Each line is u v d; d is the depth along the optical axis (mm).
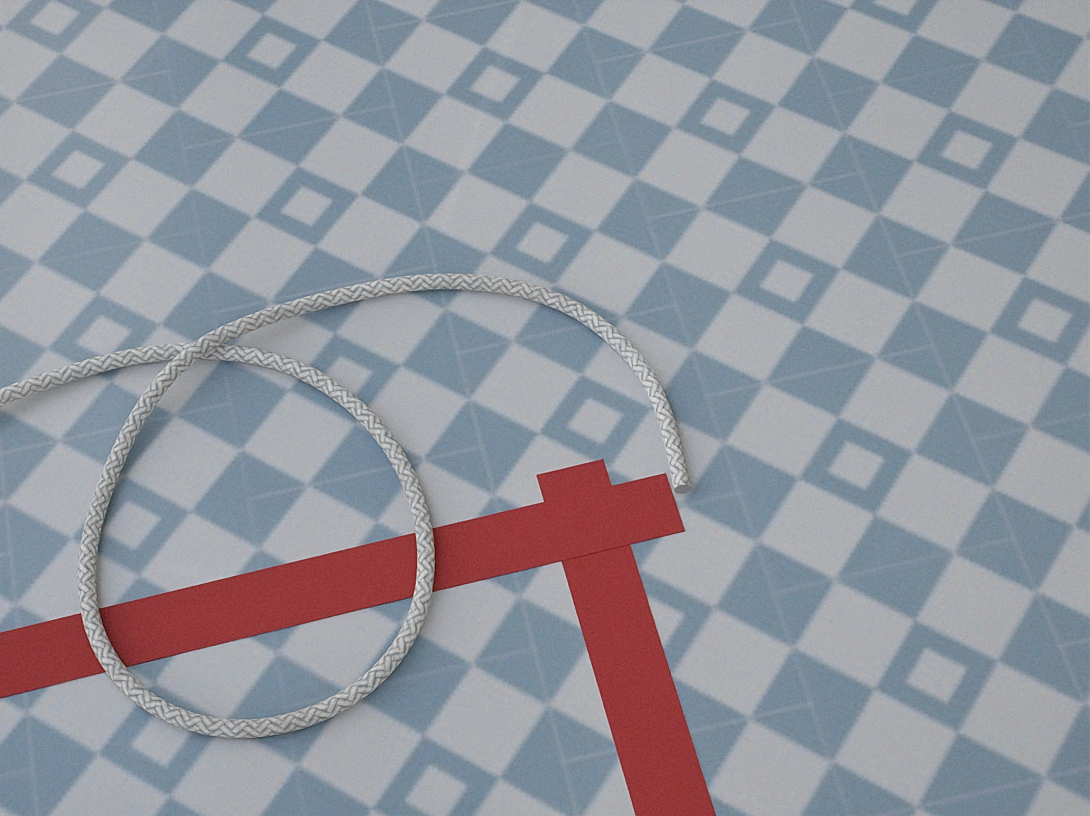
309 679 467
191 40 574
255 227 538
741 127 548
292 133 554
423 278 521
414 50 568
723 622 470
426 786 452
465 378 509
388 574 480
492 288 520
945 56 557
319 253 532
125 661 472
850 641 466
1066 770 447
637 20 570
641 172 541
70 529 492
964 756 450
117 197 545
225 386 511
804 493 487
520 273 526
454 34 571
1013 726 453
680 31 567
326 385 505
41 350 520
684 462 489
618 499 488
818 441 494
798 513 484
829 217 530
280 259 532
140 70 569
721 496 487
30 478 500
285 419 505
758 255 525
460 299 522
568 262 527
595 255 527
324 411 506
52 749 461
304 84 564
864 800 445
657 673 463
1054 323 509
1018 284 516
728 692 460
